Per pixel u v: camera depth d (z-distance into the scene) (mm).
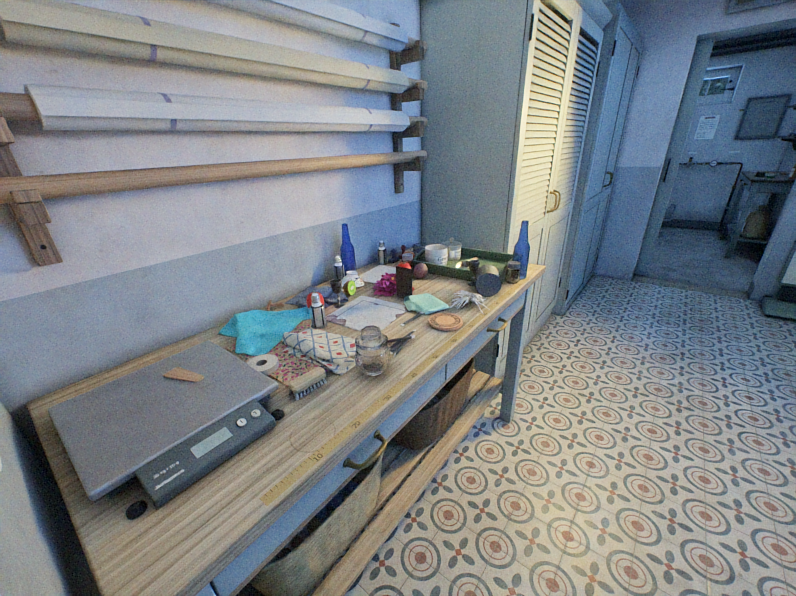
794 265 2645
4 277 731
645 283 3452
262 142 1099
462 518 1368
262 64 923
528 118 1495
